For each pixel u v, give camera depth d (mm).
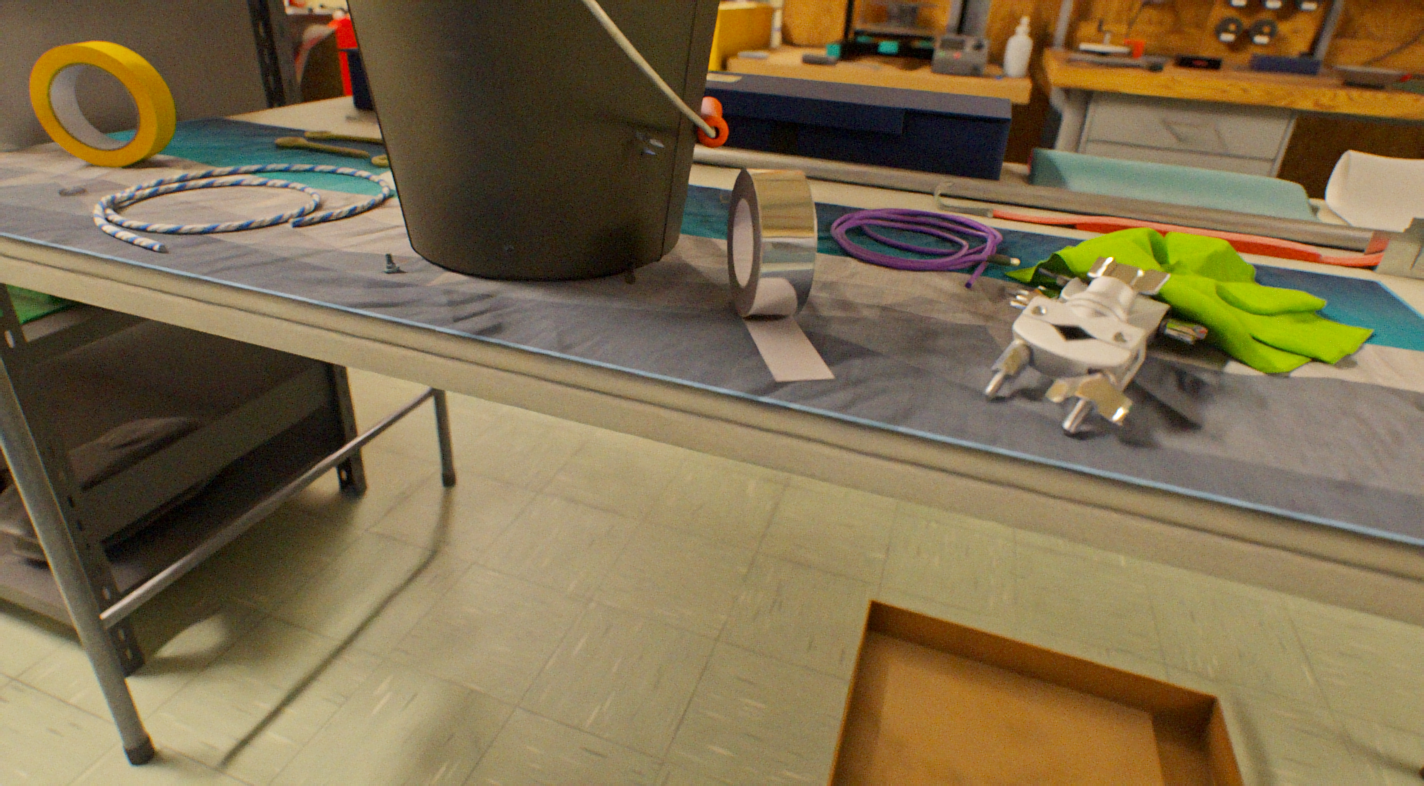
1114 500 377
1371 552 346
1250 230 757
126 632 1110
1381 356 516
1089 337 418
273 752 1033
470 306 512
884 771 1047
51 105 744
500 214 524
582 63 477
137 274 554
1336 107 1733
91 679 1119
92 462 1212
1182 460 388
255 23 1161
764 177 478
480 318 496
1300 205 857
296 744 1045
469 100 483
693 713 1121
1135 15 2295
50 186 704
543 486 1585
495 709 1109
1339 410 444
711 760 1055
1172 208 774
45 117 748
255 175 774
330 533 1425
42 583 1144
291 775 1005
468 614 1267
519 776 1020
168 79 1290
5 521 1135
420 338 487
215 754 1026
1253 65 2072
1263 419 430
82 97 1374
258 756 1027
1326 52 2248
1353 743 1133
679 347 473
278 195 716
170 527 1267
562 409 471
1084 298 429
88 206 658
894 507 1583
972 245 689
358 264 570
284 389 1323
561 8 456
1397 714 1184
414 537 1427
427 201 540
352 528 1440
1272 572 365
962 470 399
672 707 1128
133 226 608
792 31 2742
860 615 1310
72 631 1194
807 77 2204
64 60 728
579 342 472
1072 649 1267
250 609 1252
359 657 1179
